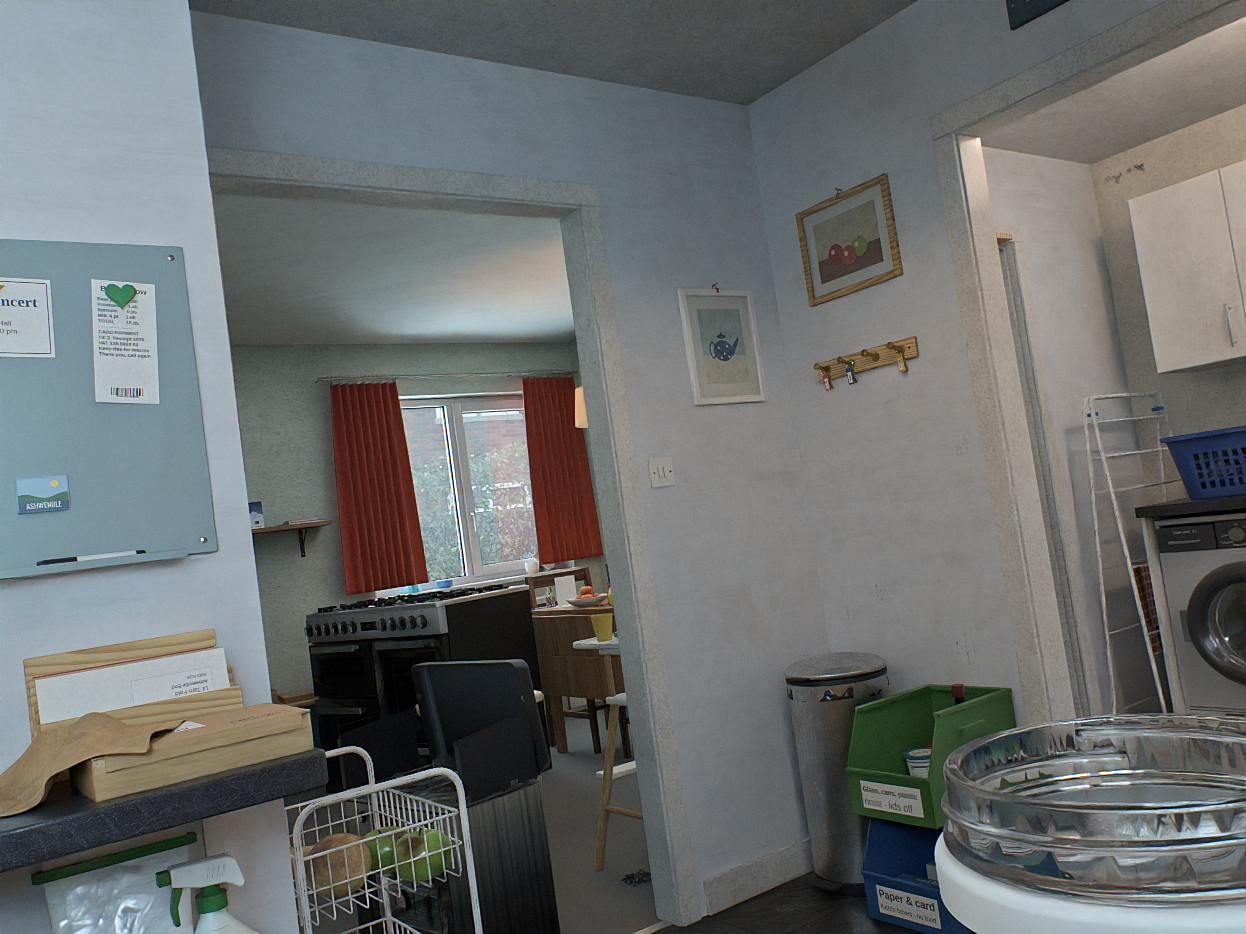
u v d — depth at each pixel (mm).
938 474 2908
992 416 2737
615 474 2906
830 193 3146
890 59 2928
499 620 4815
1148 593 4015
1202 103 4017
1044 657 2692
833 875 2904
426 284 5067
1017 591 2718
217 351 1490
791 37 2954
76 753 1080
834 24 2911
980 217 2784
